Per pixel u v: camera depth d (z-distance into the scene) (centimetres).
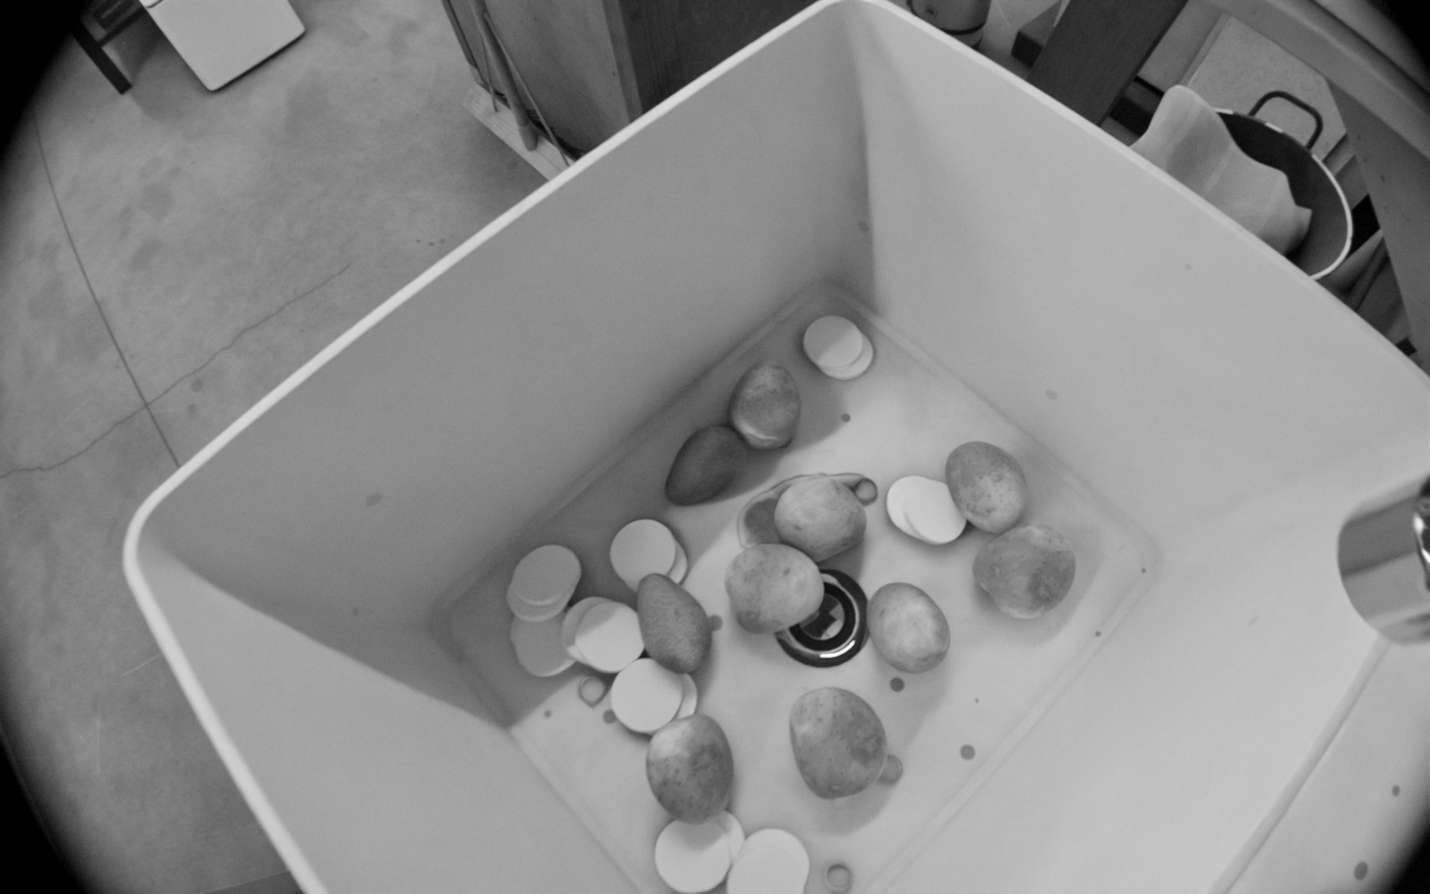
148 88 175.6
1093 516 62.2
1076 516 62.3
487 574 62.8
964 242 54.1
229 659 33.4
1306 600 35.9
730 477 60.7
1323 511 41.5
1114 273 45.1
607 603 59.1
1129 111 145.9
